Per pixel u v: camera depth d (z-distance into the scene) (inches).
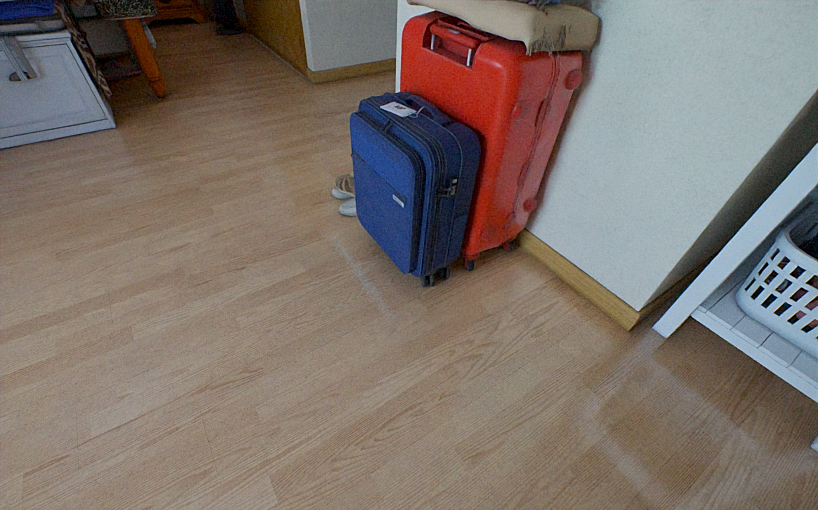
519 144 40.42
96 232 57.71
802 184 31.47
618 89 38.41
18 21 65.55
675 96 34.47
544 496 34.11
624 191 41.83
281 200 65.36
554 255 53.34
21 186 65.65
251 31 138.31
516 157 41.59
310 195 66.75
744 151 31.76
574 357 44.71
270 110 92.00
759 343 39.12
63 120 76.93
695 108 33.53
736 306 42.69
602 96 40.03
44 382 40.19
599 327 48.03
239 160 74.52
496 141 39.05
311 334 45.74
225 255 55.07
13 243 55.33
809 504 34.39
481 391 41.20
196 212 62.12
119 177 68.72
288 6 101.33
